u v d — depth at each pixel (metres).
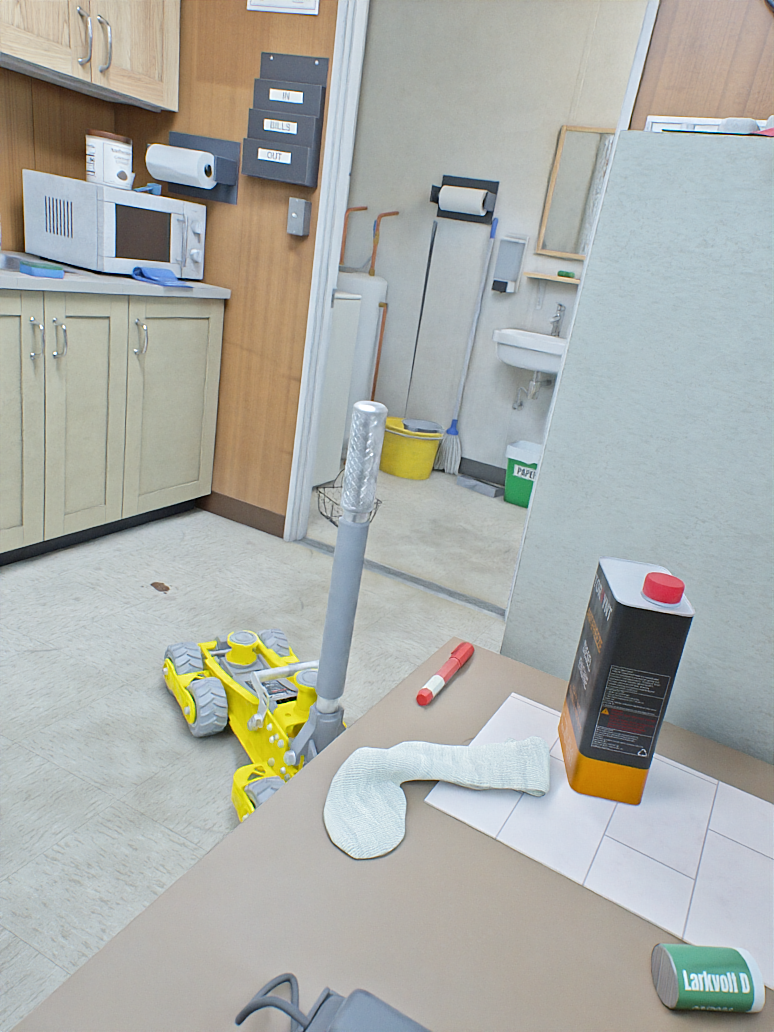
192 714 1.859
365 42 4.226
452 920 0.576
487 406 4.318
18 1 2.349
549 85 3.841
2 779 1.696
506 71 3.921
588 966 0.561
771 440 0.804
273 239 2.864
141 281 2.702
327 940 0.545
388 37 4.163
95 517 2.743
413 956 0.544
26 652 2.140
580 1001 0.536
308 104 2.653
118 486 2.792
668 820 0.715
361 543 1.492
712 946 0.560
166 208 2.780
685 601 0.693
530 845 0.654
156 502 2.980
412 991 0.521
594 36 3.713
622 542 0.895
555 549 0.935
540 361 3.742
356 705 2.119
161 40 2.781
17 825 1.587
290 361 2.943
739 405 0.810
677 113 2.183
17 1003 1.271
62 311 2.408
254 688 1.880
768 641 0.846
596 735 0.705
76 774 1.734
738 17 2.084
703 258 0.798
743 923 0.621
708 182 0.784
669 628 0.668
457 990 0.527
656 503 0.868
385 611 2.672
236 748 1.881
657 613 0.665
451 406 4.421
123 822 1.624
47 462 2.510
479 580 3.053
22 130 2.788
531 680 0.907
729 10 2.090
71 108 2.920
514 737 0.791
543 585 0.952
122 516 2.851
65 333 2.385
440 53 4.053
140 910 1.442
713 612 0.866
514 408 4.165
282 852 0.609
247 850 0.606
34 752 1.783
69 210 2.635
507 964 0.551
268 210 2.848
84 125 2.979
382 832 0.632
